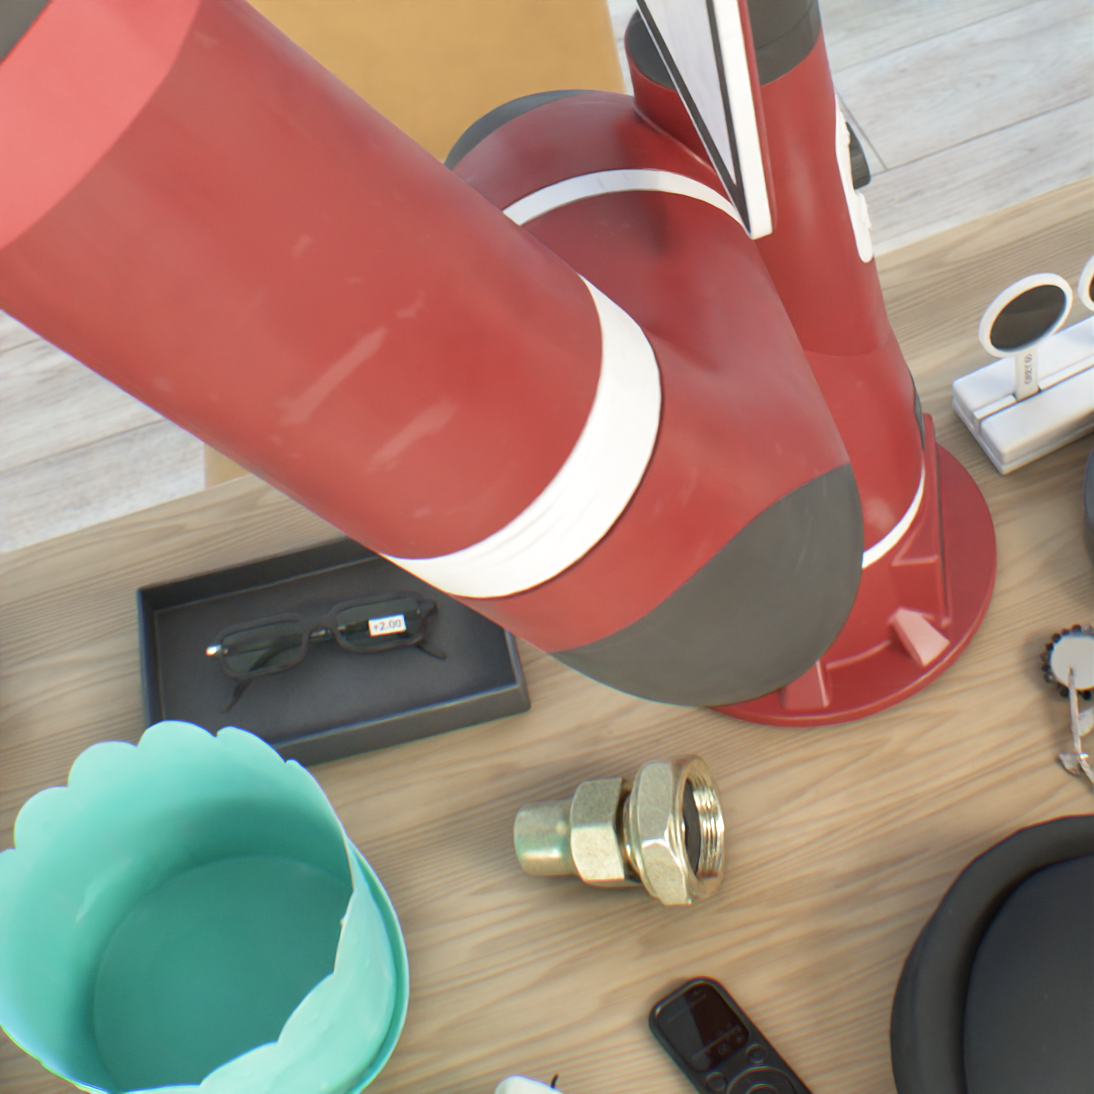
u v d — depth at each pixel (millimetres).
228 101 434
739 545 575
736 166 637
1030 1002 730
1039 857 802
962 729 907
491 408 495
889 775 893
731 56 593
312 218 451
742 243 716
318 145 455
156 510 1092
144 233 427
